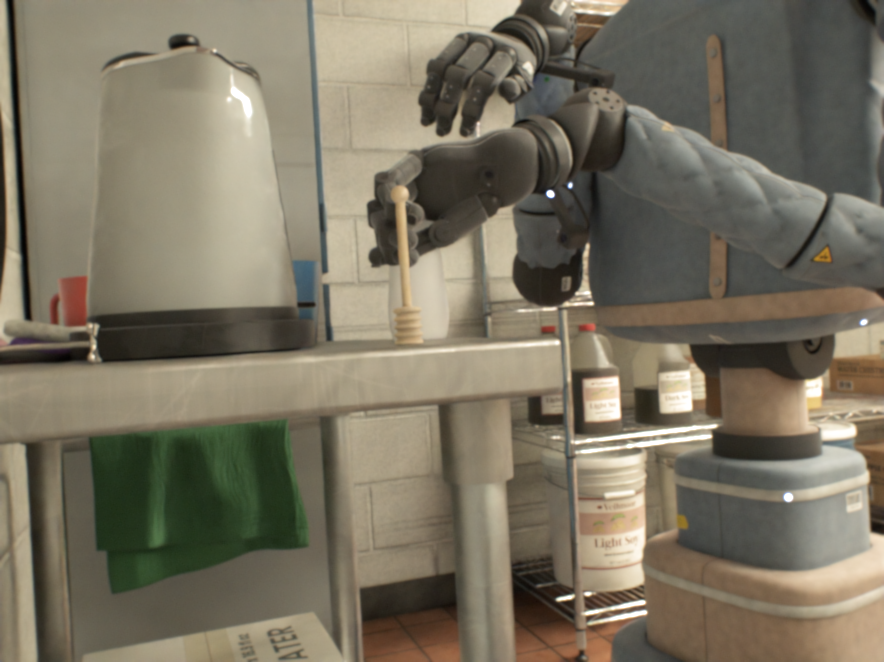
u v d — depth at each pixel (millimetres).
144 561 1089
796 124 789
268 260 568
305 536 1165
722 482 919
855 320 805
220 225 542
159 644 909
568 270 965
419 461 2416
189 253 532
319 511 1346
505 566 555
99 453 1051
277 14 1341
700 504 948
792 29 788
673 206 669
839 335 2967
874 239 622
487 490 548
